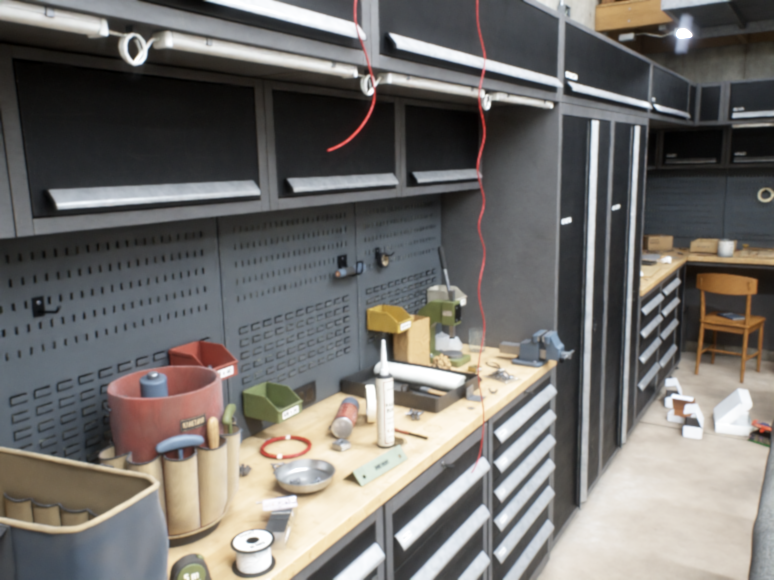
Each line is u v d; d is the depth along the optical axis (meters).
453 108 2.621
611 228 3.504
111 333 1.636
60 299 1.606
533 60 2.402
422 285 2.921
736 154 5.566
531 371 2.655
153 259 1.722
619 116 3.453
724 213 5.856
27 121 1.230
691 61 5.870
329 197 1.998
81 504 1.314
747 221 5.776
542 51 2.469
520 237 2.849
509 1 2.185
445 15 1.834
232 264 1.957
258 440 2.052
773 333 5.872
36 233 1.258
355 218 2.463
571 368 3.093
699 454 4.119
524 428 2.621
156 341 1.750
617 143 3.468
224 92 1.621
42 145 1.257
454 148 2.657
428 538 1.996
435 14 1.788
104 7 0.979
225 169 1.642
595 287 3.333
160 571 1.213
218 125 1.613
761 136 5.457
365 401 2.363
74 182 1.315
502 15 2.148
